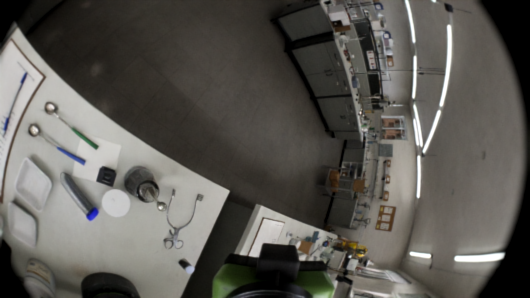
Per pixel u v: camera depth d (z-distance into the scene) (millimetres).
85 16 483
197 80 1368
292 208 2868
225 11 1484
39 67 102
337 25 1790
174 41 1137
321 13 1720
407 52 3538
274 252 115
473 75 632
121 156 292
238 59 1714
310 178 3398
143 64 984
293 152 2737
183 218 412
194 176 440
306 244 965
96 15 554
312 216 3771
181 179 410
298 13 1864
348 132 3928
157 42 1026
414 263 1941
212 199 488
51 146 161
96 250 216
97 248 219
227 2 1481
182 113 1294
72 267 145
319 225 4383
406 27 2789
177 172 401
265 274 100
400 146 4913
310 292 83
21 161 92
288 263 99
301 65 2566
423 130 3490
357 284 1554
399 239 3353
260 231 673
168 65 1142
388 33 3179
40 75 110
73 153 205
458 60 897
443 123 1985
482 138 658
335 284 1061
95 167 245
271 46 2170
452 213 1212
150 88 1062
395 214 3887
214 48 1459
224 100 1618
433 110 2520
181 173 410
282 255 110
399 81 4754
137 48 915
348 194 4698
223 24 1495
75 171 207
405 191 4050
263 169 2149
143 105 1039
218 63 1519
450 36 621
